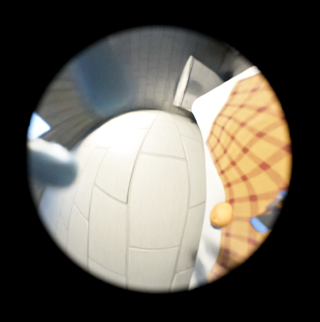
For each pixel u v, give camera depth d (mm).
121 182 158
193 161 254
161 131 358
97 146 223
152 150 255
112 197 115
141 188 164
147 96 680
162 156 246
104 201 89
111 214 69
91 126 496
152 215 112
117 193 131
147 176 191
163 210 127
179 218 104
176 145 297
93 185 100
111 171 169
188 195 163
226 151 56
